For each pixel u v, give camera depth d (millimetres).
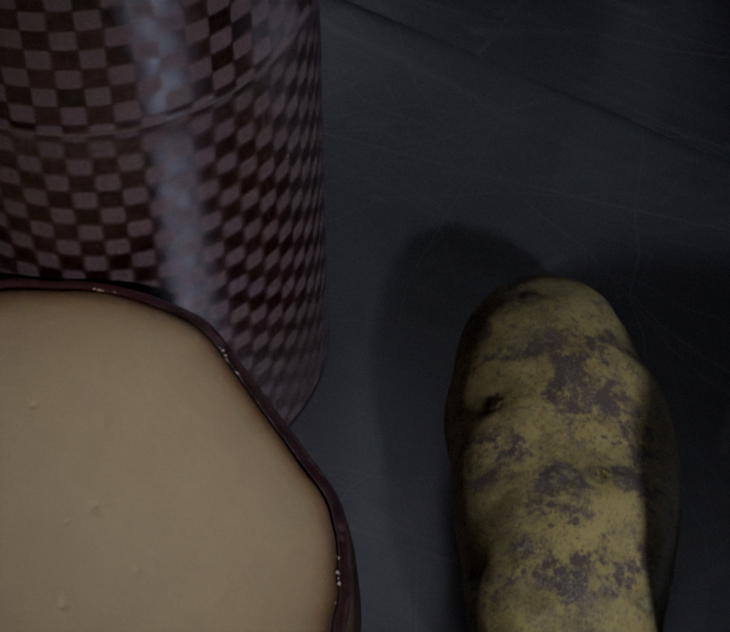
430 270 475
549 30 491
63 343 374
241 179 376
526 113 503
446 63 512
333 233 481
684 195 488
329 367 459
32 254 379
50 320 377
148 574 345
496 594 394
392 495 439
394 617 422
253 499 350
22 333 377
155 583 344
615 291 471
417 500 439
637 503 400
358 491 440
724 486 441
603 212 485
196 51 344
